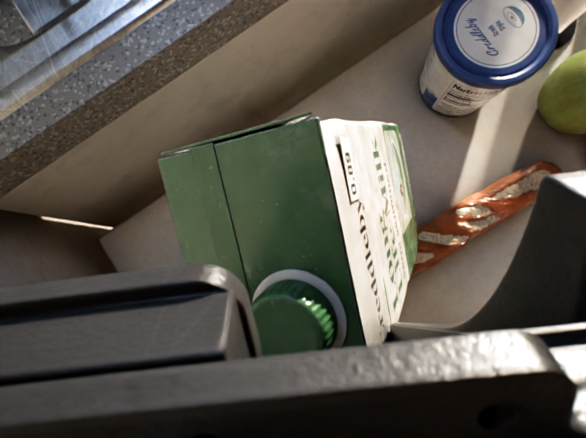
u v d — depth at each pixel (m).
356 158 0.145
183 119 0.391
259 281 0.131
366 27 0.452
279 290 0.117
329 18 0.387
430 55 0.370
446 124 0.436
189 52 0.308
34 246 0.383
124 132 0.351
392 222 0.194
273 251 0.127
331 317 0.118
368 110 0.444
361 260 0.130
